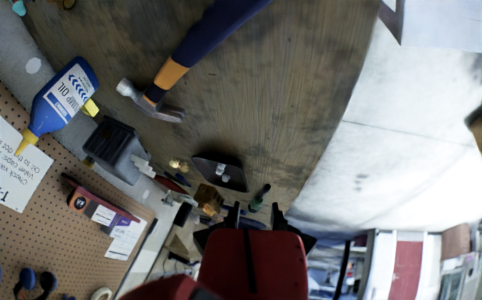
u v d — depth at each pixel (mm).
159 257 1126
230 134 316
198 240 184
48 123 278
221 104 268
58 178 480
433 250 1497
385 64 796
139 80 307
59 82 285
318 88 182
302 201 2644
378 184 1565
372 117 1082
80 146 577
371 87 942
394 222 2069
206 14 149
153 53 245
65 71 297
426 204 1376
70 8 216
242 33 175
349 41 131
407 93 813
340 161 1581
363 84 960
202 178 562
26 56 367
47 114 270
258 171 379
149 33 221
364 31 118
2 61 307
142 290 66
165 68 223
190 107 305
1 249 268
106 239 677
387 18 227
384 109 986
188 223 1507
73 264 506
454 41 125
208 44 171
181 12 183
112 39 255
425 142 926
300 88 192
